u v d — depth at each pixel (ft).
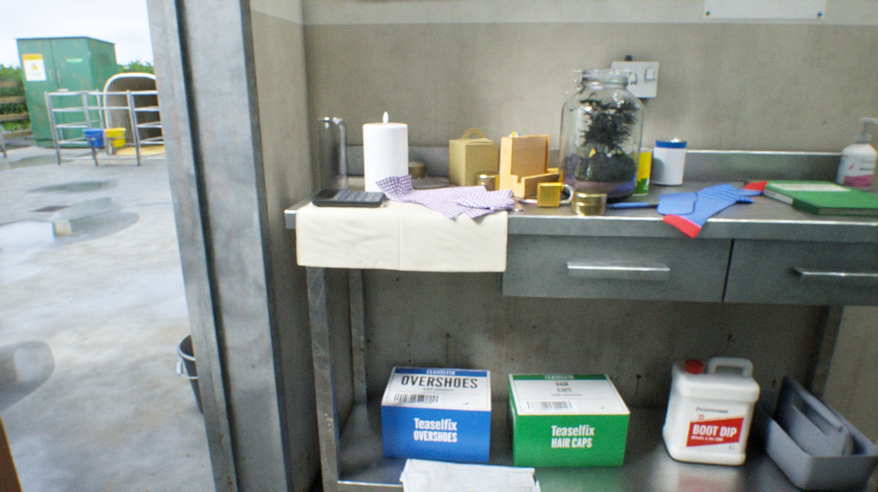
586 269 3.623
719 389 4.455
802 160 4.694
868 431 5.465
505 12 4.617
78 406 6.638
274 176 4.220
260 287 4.116
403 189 4.107
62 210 16.767
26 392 6.922
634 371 5.487
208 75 3.685
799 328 5.208
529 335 5.469
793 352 5.285
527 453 4.615
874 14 4.369
